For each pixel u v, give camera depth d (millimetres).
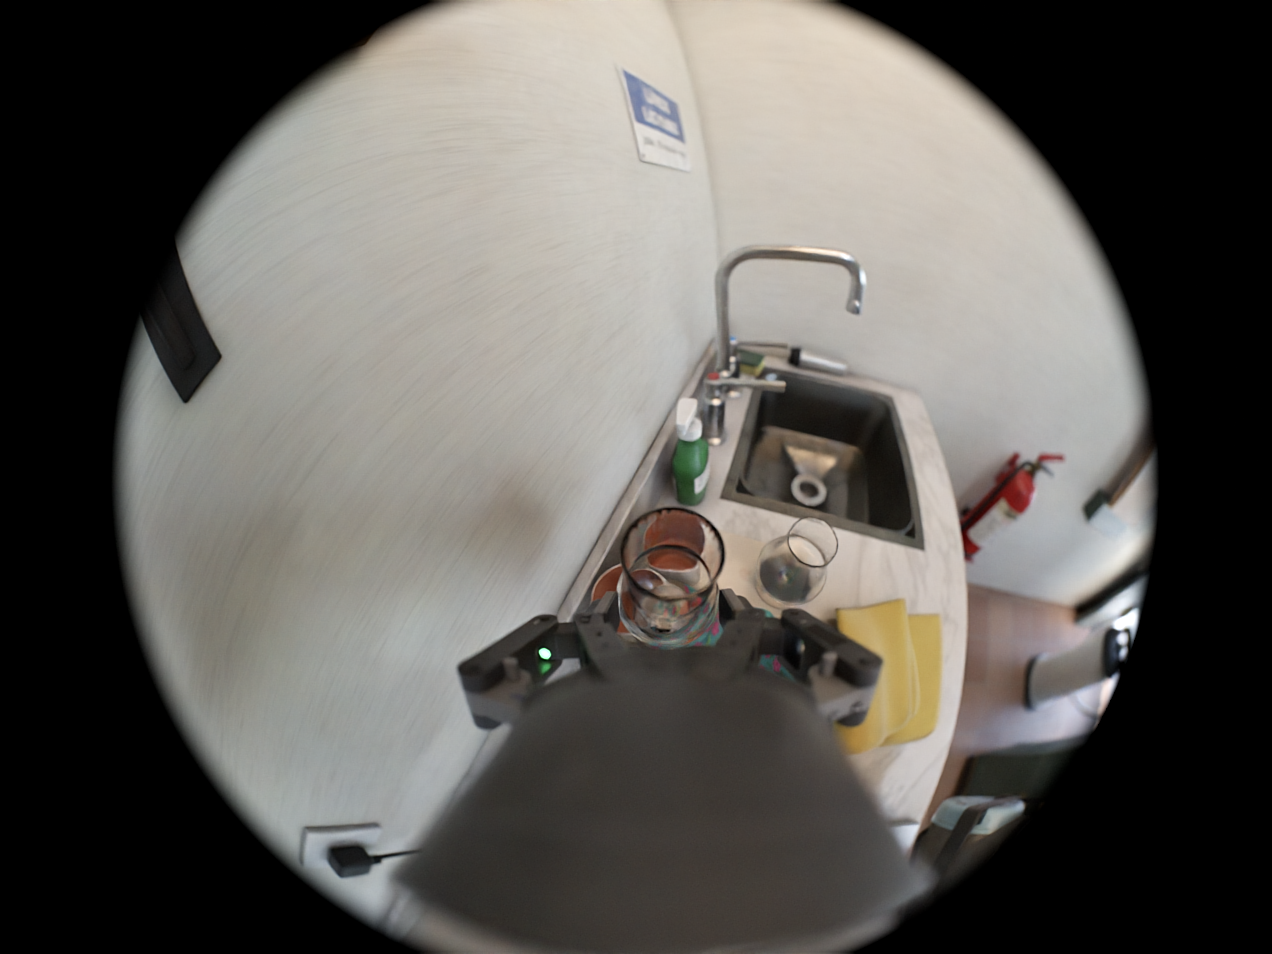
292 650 59
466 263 115
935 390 466
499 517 195
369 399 96
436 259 99
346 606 94
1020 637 444
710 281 512
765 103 185
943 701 157
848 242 359
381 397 102
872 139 146
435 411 132
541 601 262
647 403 377
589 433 275
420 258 91
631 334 296
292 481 67
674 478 397
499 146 86
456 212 93
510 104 66
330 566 87
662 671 78
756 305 585
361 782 67
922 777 101
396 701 117
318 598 79
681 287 385
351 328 76
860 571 312
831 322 521
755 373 608
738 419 534
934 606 242
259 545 51
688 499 416
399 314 95
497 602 206
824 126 177
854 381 556
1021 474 325
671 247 322
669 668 80
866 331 486
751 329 641
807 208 348
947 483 343
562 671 287
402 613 128
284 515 64
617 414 314
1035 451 300
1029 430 295
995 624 591
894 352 477
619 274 243
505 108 67
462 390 144
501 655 83
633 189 210
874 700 179
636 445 377
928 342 402
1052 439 230
